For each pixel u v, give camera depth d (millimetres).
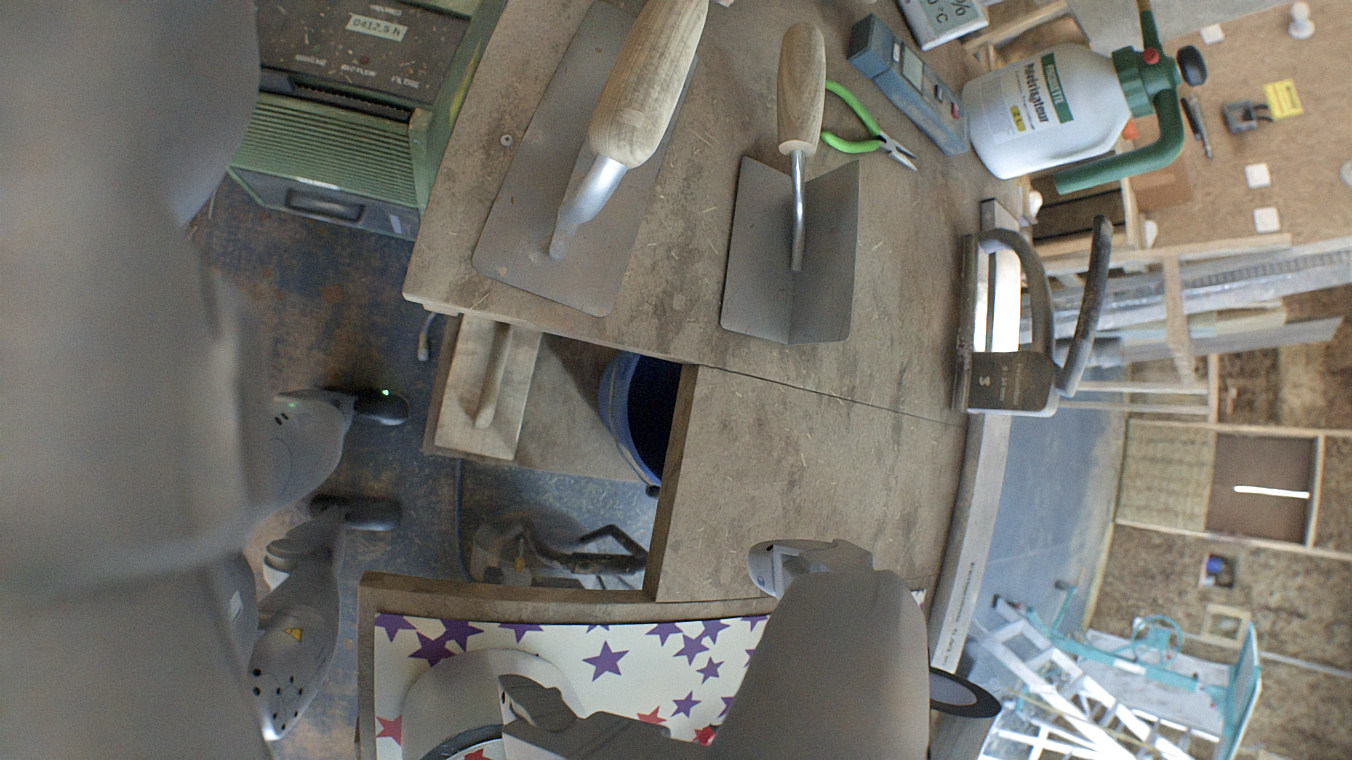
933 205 403
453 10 428
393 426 923
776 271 309
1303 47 578
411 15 413
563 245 241
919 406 386
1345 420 1575
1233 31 792
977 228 443
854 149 341
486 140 227
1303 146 649
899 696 66
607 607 258
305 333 835
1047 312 336
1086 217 1510
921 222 392
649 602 271
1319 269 570
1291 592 1694
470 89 221
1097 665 2863
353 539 874
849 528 347
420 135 442
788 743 62
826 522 335
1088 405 1966
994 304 423
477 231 227
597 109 181
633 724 96
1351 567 1314
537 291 241
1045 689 1424
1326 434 1701
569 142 247
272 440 308
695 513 284
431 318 950
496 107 228
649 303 270
